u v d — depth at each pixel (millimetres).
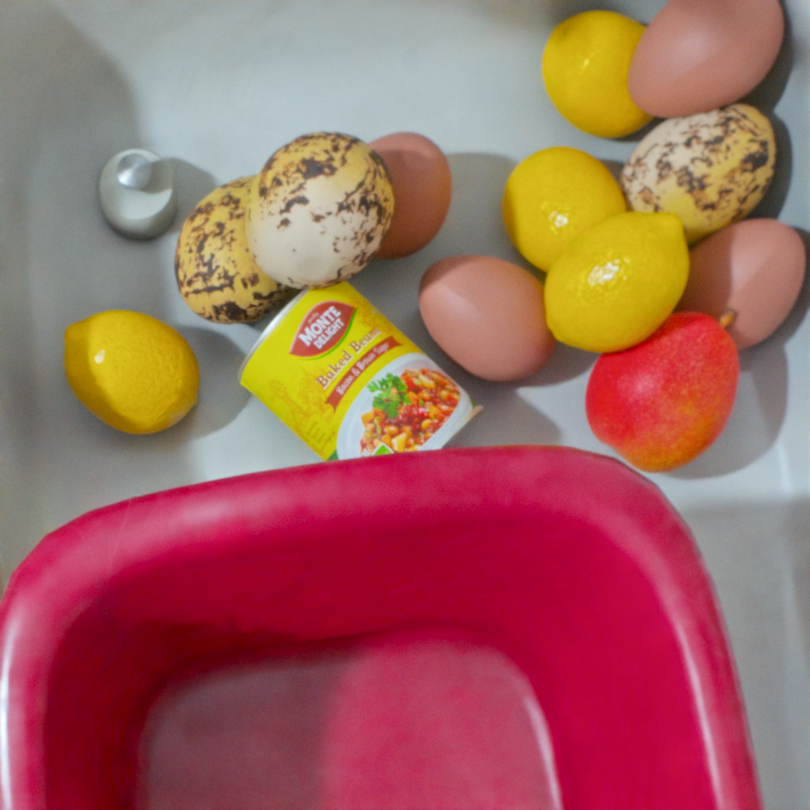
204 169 839
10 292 810
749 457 816
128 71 816
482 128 842
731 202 769
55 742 643
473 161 841
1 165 805
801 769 794
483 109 843
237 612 724
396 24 814
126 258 834
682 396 751
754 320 773
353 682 800
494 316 771
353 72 835
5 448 779
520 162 809
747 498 813
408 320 831
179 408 783
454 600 753
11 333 806
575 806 781
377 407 748
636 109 800
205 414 824
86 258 832
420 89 841
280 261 728
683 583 633
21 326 814
